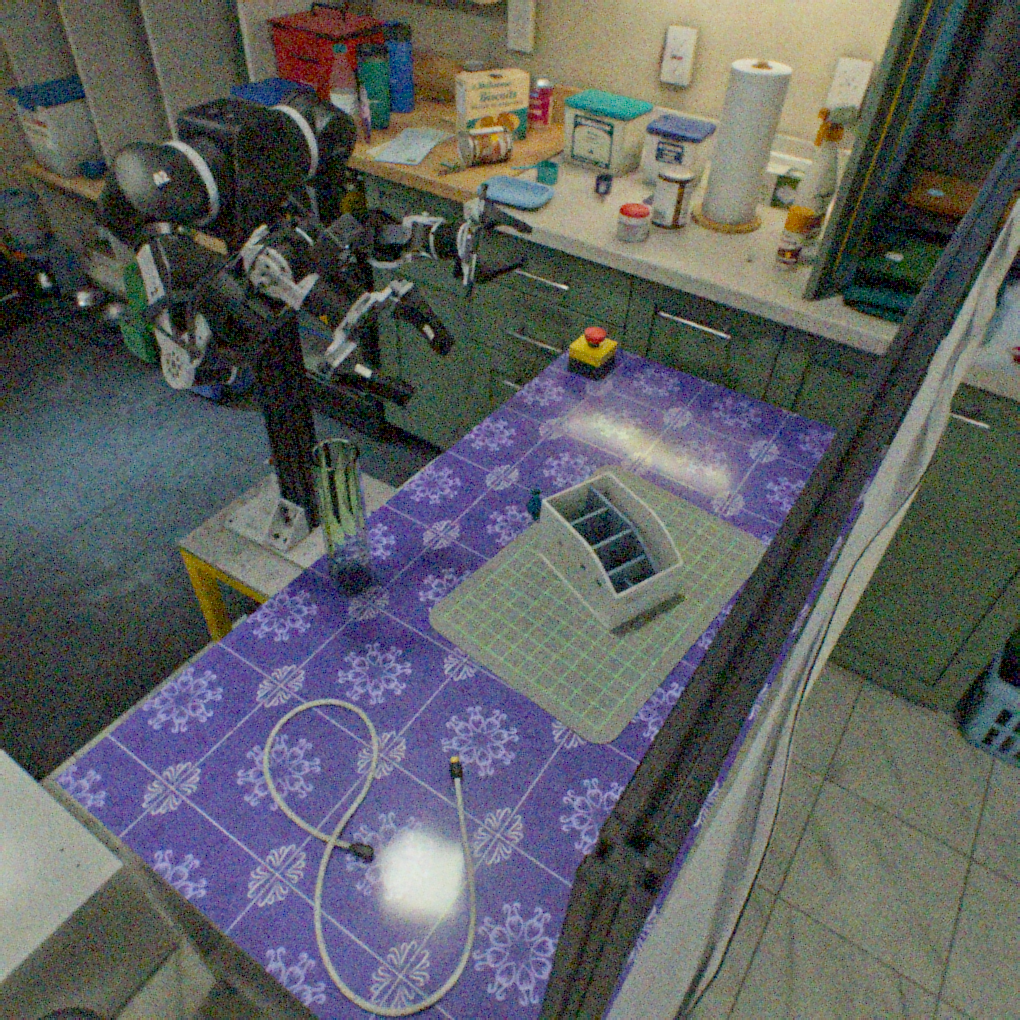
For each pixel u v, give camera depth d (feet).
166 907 3.528
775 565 0.911
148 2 7.244
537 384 4.747
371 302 2.692
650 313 5.154
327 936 2.443
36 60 9.133
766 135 4.856
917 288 4.426
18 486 7.469
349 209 7.057
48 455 7.820
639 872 0.647
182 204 3.101
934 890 5.019
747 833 0.817
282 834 2.673
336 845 2.653
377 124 6.430
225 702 3.043
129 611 6.418
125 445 7.982
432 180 5.749
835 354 4.589
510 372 6.200
